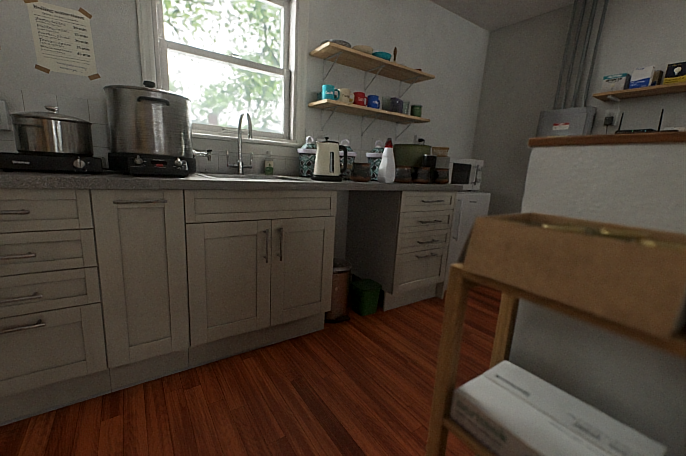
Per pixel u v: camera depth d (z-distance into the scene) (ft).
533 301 1.803
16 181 3.173
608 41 7.590
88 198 3.614
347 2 6.986
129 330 4.145
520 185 9.439
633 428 2.244
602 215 2.296
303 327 5.989
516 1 8.140
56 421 3.848
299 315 5.621
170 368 4.726
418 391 4.683
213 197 4.381
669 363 2.070
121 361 4.143
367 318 6.823
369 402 4.406
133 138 4.152
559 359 2.593
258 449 3.603
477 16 9.000
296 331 5.913
